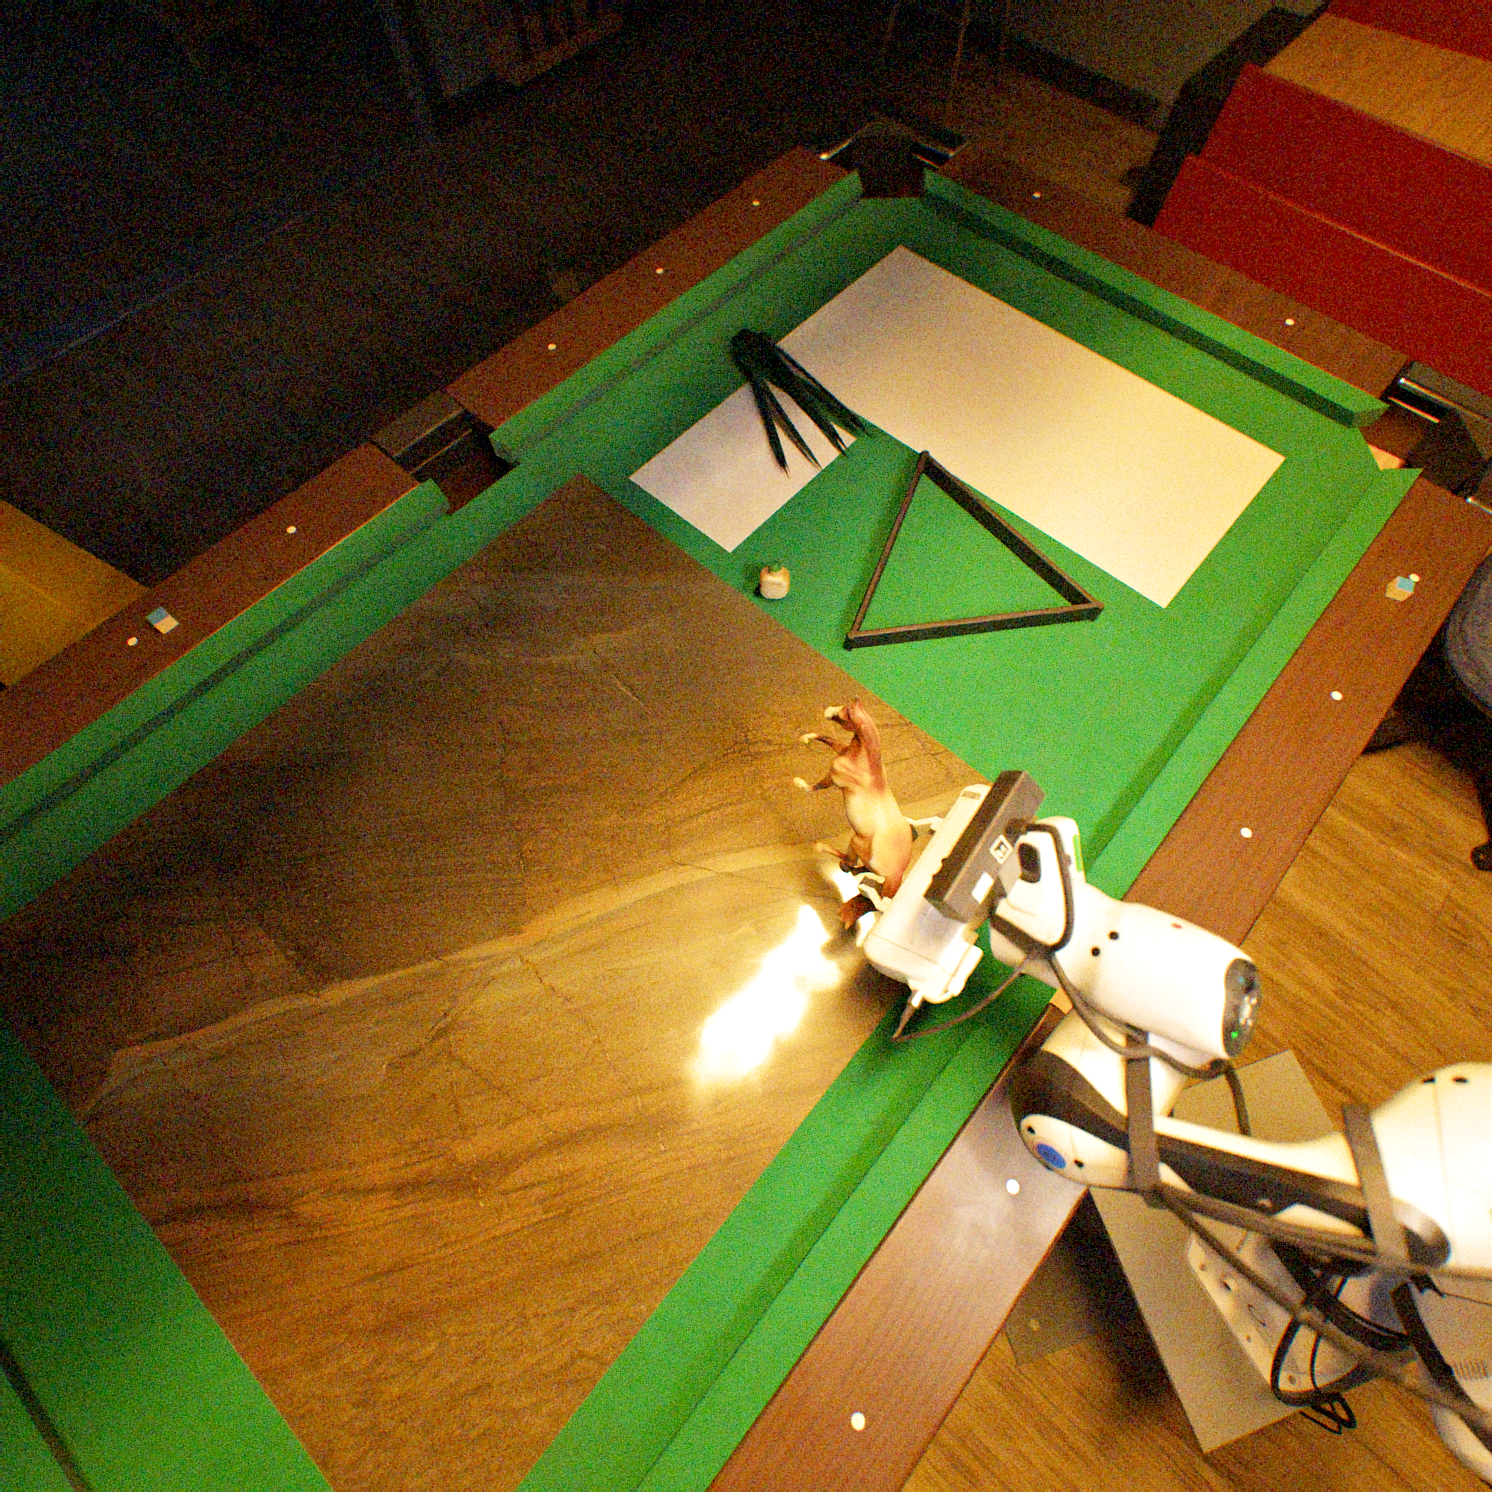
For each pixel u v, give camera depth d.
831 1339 0.717
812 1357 0.712
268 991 0.876
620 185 2.692
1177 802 0.934
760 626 1.076
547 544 1.130
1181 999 0.531
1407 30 2.148
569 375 1.215
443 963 0.889
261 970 0.885
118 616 1.030
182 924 0.906
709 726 1.013
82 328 2.384
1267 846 0.911
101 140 2.778
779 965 0.891
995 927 0.627
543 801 0.970
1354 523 1.109
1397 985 1.622
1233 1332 0.908
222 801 0.967
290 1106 0.829
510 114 2.858
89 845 0.944
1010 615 1.049
